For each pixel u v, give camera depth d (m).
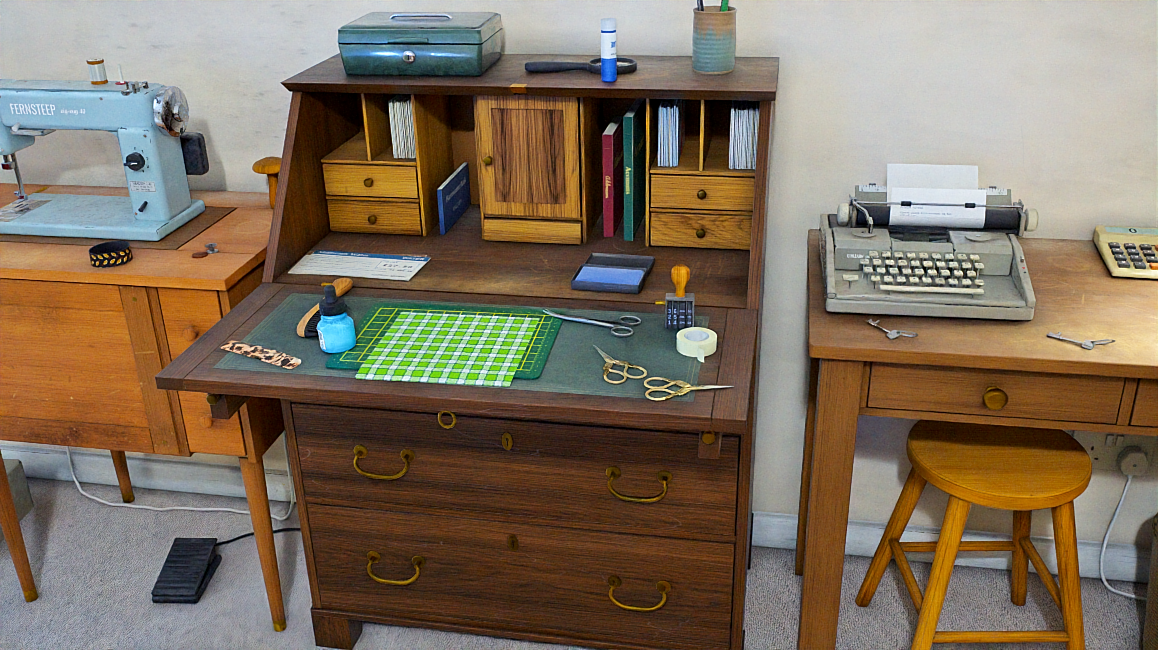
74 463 2.598
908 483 1.957
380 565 1.962
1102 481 2.119
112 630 2.131
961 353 1.521
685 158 1.864
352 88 1.792
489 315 1.615
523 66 1.866
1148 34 1.774
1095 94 1.828
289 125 1.817
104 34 2.134
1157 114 1.822
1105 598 2.143
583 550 1.860
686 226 1.835
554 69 1.808
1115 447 2.074
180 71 2.135
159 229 1.931
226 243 1.919
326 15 2.030
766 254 2.058
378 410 1.823
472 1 1.966
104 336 1.875
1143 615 2.094
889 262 1.673
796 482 2.252
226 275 1.779
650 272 1.758
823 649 1.802
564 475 1.803
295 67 2.085
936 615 1.803
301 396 1.434
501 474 1.827
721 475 1.744
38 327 1.895
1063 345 1.535
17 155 2.288
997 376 1.563
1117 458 2.080
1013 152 1.893
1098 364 1.487
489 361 1.472
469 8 1.973
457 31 1.768
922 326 1.604
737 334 1.538
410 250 1.878
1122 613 2.101
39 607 2.200
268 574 2.053
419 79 1.790
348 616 2.023
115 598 2.220
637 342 1.522
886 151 1.935
